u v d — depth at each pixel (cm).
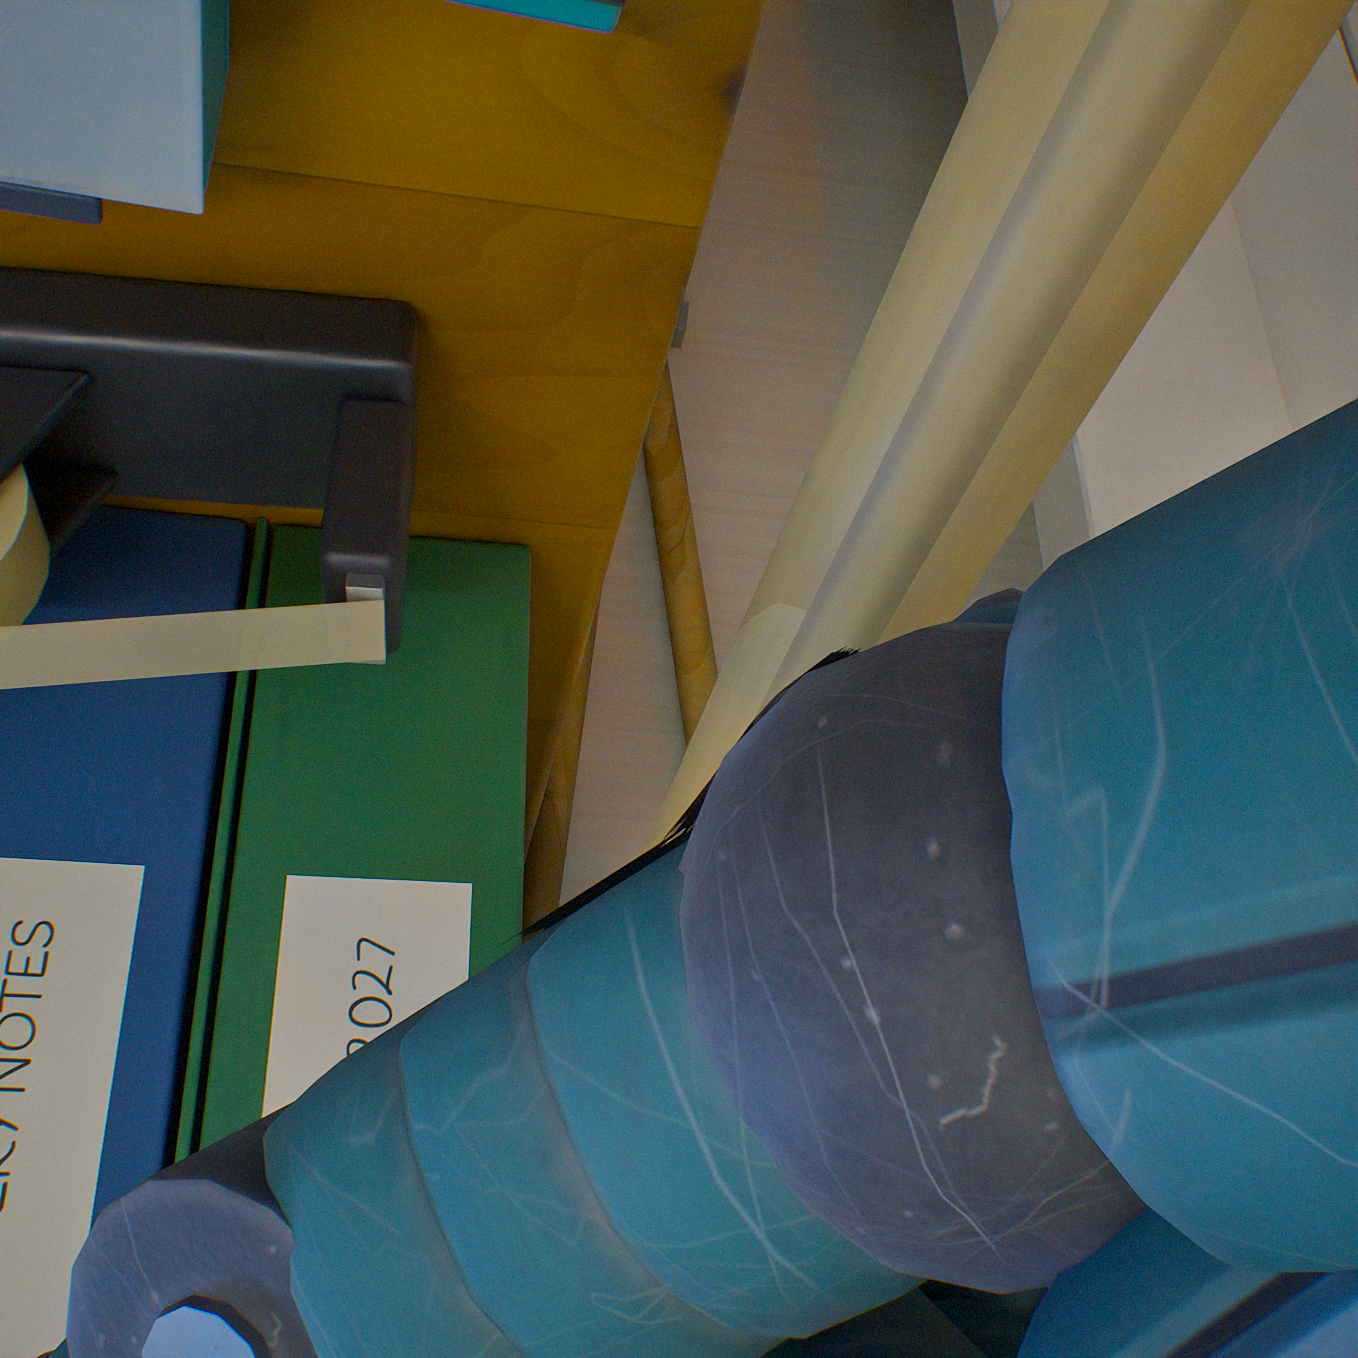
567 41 30.4
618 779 72.9
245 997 36.9
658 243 35.0
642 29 30.2
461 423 40.3
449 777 40.7
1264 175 74.7
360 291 36.1
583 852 70.8
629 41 30.4
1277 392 65.8
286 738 40.4
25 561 34.3
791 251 92.2
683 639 72.5
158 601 41.6
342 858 39.1
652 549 79.7
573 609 48.0
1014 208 11.9
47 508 37.2
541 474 42.2
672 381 85.5
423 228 34.5
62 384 34.6
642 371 38.7
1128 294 12.4
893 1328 5.6
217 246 34.8
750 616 18.5
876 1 105.4
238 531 43.2
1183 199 11.5
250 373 35.2
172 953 37.1
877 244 93.9
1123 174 11.3
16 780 38.4
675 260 35.5
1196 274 68.5
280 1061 36.3
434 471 42.0
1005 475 14.3
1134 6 10.3
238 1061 36.2
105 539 42.2
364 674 41.7
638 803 72.5
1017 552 84.3
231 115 31.8
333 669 41.6
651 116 32.0
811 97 99.3
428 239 34.8
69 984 36.2
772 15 102.6
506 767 41.1
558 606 47.8
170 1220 5.3
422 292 36.2
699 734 20.9
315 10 29.7
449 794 40.4
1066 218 11.7
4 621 34.6
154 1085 35.6
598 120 32.0
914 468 14.4
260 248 34.9
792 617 17.2
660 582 78.8
